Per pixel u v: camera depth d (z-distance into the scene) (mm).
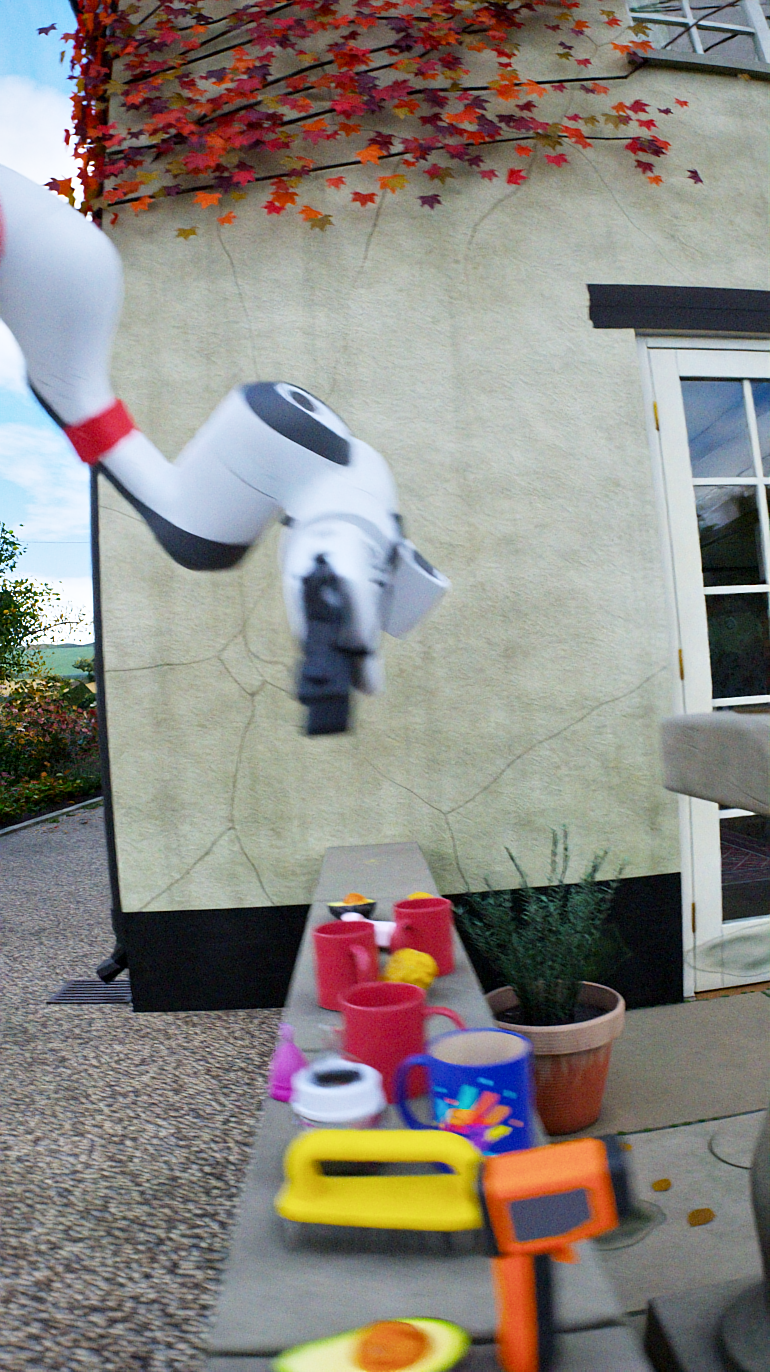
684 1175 1492
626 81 2564
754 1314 861
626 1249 1275
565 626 2492
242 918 2435
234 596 2466
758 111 2577
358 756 2462
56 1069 1974
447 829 2463
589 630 2493
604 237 2538
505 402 2508
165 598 2460
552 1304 398
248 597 2467
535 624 2489
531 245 2529
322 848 2450
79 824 7347
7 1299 1036
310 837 2450
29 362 673
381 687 2470
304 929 2440
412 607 717
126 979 2733
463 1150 542
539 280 2525
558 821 2473
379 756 2464
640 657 2496
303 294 2502
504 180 2535
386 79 2537
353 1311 468
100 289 653
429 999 1090
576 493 2506
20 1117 1690
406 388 2501
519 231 2529
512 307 2520
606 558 2502
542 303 2523
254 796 2449
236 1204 1358
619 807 2479
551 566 2496
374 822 2457
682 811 2519
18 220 607
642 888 2472
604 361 2523
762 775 743
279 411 685
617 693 2490
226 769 2449
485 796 2469
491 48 2553
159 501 732
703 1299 983
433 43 2451
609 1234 1329
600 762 2482
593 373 2520
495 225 2528
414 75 2422
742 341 2575
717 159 2563
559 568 2497
